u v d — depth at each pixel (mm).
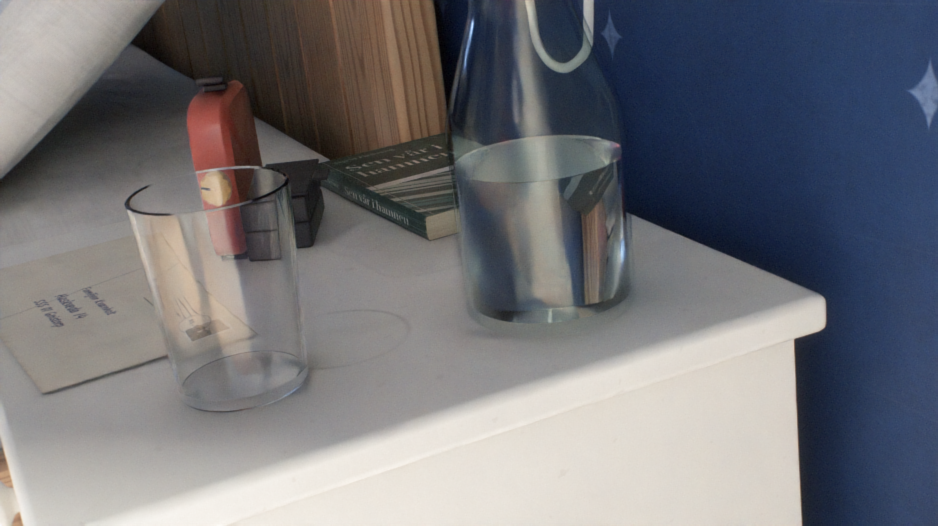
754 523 649
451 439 542
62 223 978
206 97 758
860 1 578
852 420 657
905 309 600
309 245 771
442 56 1039
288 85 1305
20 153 1019
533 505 585
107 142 1221
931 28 544
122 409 579
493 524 578
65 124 1324
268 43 1336
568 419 581
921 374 601
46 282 762
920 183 571
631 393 594
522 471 578
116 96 1449
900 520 643
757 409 631
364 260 739
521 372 567
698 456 622
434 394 556
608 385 571
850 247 625
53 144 1237
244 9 1391
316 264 742
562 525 596
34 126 1010
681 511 626
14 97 993
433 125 996
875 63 579
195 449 532
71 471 527
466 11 974
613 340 590
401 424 533
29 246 841
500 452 570
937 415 599
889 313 611
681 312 613
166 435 548
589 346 586
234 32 1459
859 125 598
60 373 624
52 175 1121
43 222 987
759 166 676
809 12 611
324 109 1209
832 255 638
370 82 1022
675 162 750
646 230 734
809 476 705
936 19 540
